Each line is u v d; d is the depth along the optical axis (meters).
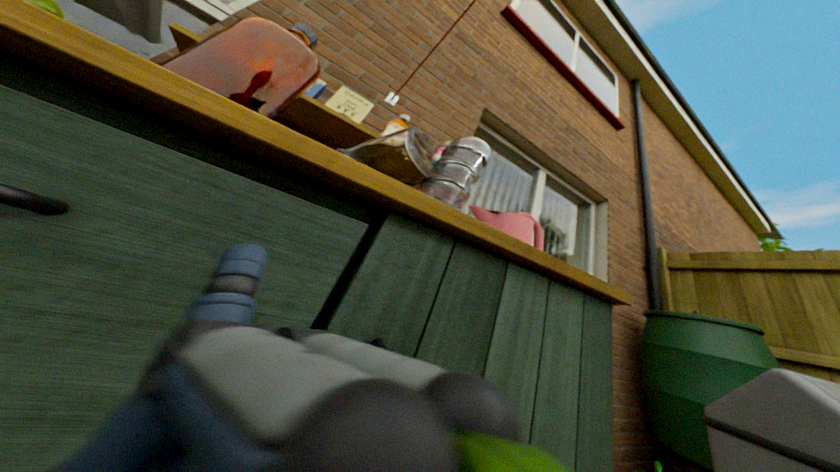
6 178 0.145
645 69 3.050
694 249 2.731
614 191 2.028
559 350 0.354
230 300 0.089
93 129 0.169
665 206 2.634
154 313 0.161
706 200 3.793
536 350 0.331
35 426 0.129
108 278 0.155
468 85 1.356
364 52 1.032
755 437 0.632
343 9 1.036
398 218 0.274
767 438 0.619
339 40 0.981
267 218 0.208
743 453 0.641
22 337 0.134
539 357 0.334
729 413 0.692
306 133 0.816
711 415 0.721
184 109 0.183
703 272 1.763
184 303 0.170
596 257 1.742
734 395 0.699
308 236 0.221
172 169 0.185
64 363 0.139
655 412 1.221
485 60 1.516
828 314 1.306
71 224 0.153
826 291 1.348
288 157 0.217
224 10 0.862
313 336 0.066
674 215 2.718
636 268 1.855
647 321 1.472
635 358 1.516
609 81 2.680
